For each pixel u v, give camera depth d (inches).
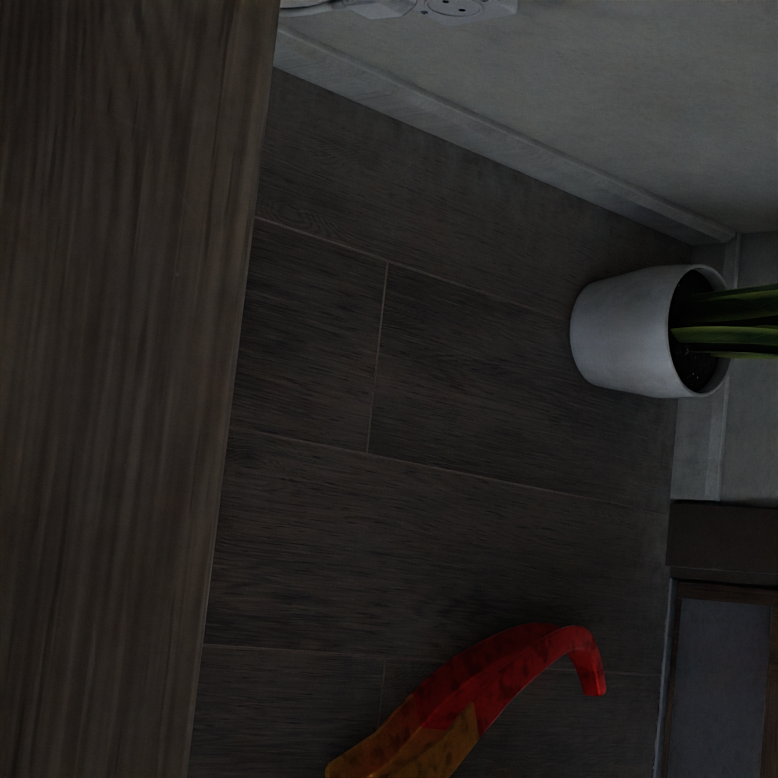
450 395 66.83
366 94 61.79
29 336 9.95
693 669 76.99
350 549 62.40
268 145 59.41
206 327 11.00
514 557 69.84
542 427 71.38
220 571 57.52
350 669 62.33
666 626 78.34
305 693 60.55
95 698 10.30
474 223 68.06
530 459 70.73
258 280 58.99
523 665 65.61
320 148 61.39
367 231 63.25
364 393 63.04
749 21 51.95
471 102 63.24
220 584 57.51
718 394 78.16
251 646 58.57
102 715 10.33
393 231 64.35
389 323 64.14
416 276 65.35
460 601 67.17
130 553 10.51
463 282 67.50
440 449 66.33
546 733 71.39
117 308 10.45
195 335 10.93
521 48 56.62
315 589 60.99
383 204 63.94
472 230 67.96
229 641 57.80
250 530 58.59
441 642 66.27
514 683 65.05
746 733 74.67
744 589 76.01
